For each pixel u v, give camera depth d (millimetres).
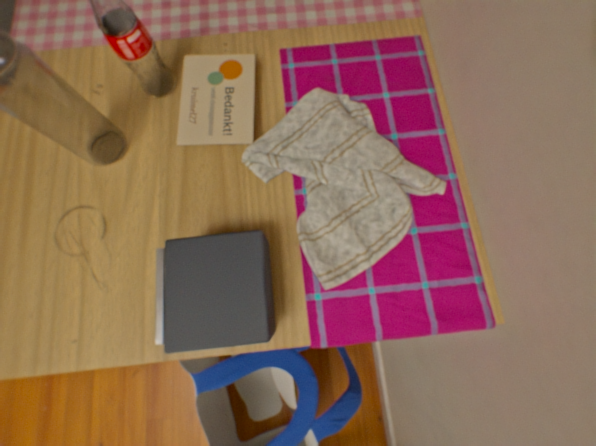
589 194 246
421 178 372
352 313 363
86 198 404
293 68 452
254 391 1014
